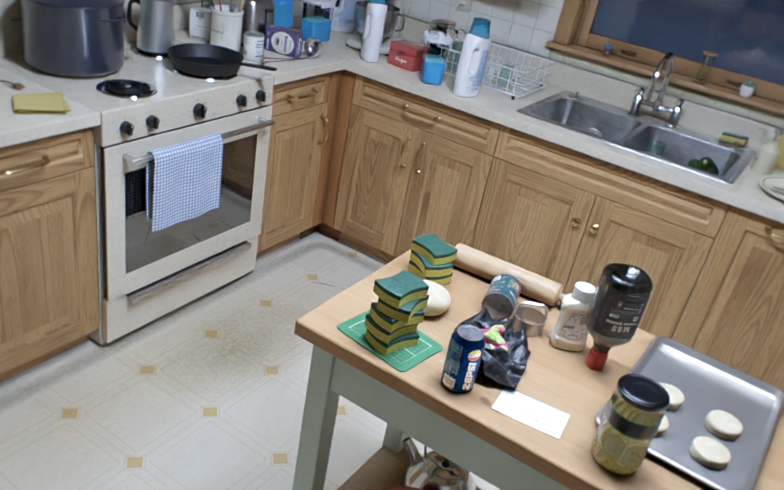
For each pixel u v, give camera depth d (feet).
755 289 8.222
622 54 10.382
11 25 7.988
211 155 8.273
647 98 9.071
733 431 4.396
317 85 10.029
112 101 7.392
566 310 4.857
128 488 6.924
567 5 10.320
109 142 7.321
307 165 10.623
